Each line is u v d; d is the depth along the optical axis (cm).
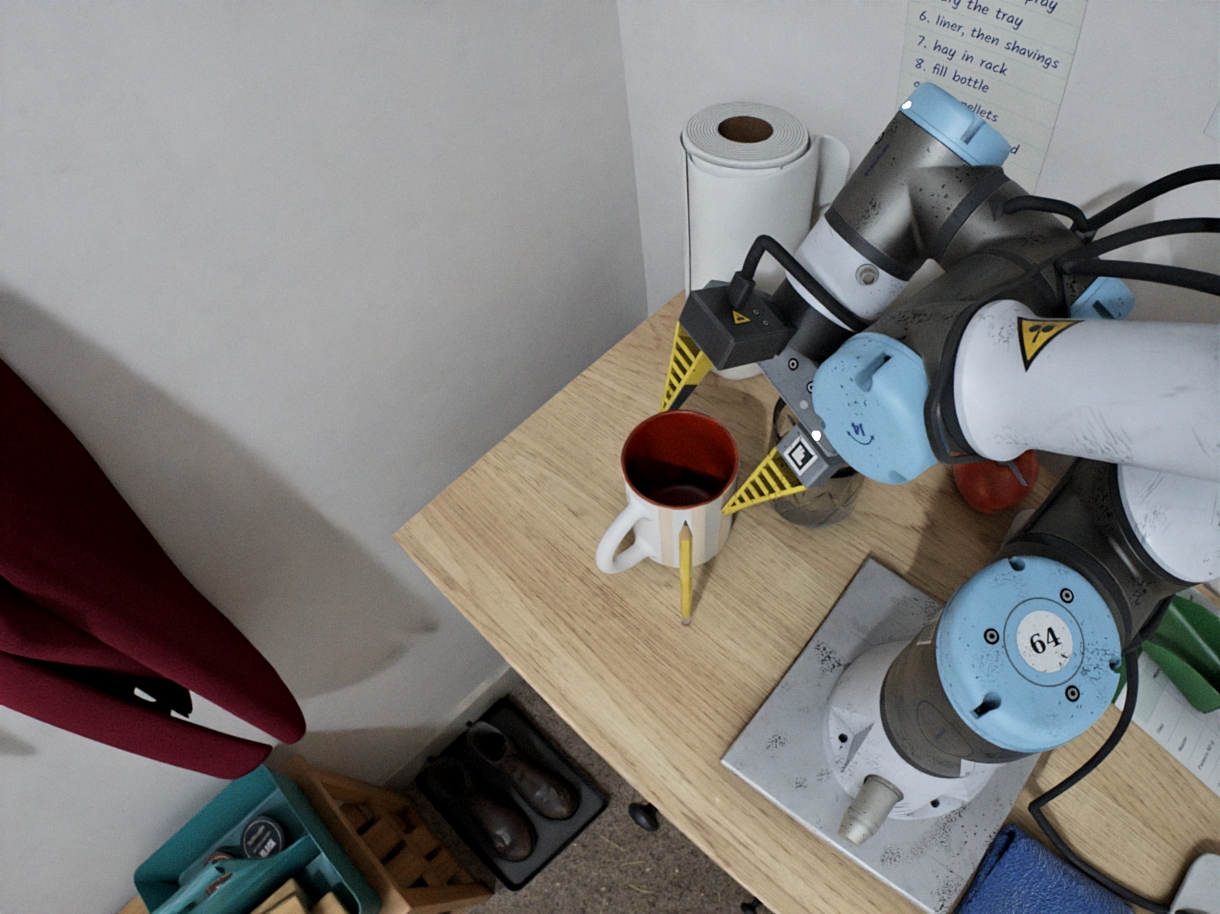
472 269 64.6
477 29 48.1
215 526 58.6
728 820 42.4
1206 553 23.6
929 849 37.6
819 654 46.2
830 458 39.3
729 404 60.8
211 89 36.6
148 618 43.4
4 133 28.1
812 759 42.3
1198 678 37.4
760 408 60.2
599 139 65.8
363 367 61.8
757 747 43.4
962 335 22.4
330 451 64.7
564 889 111.6
